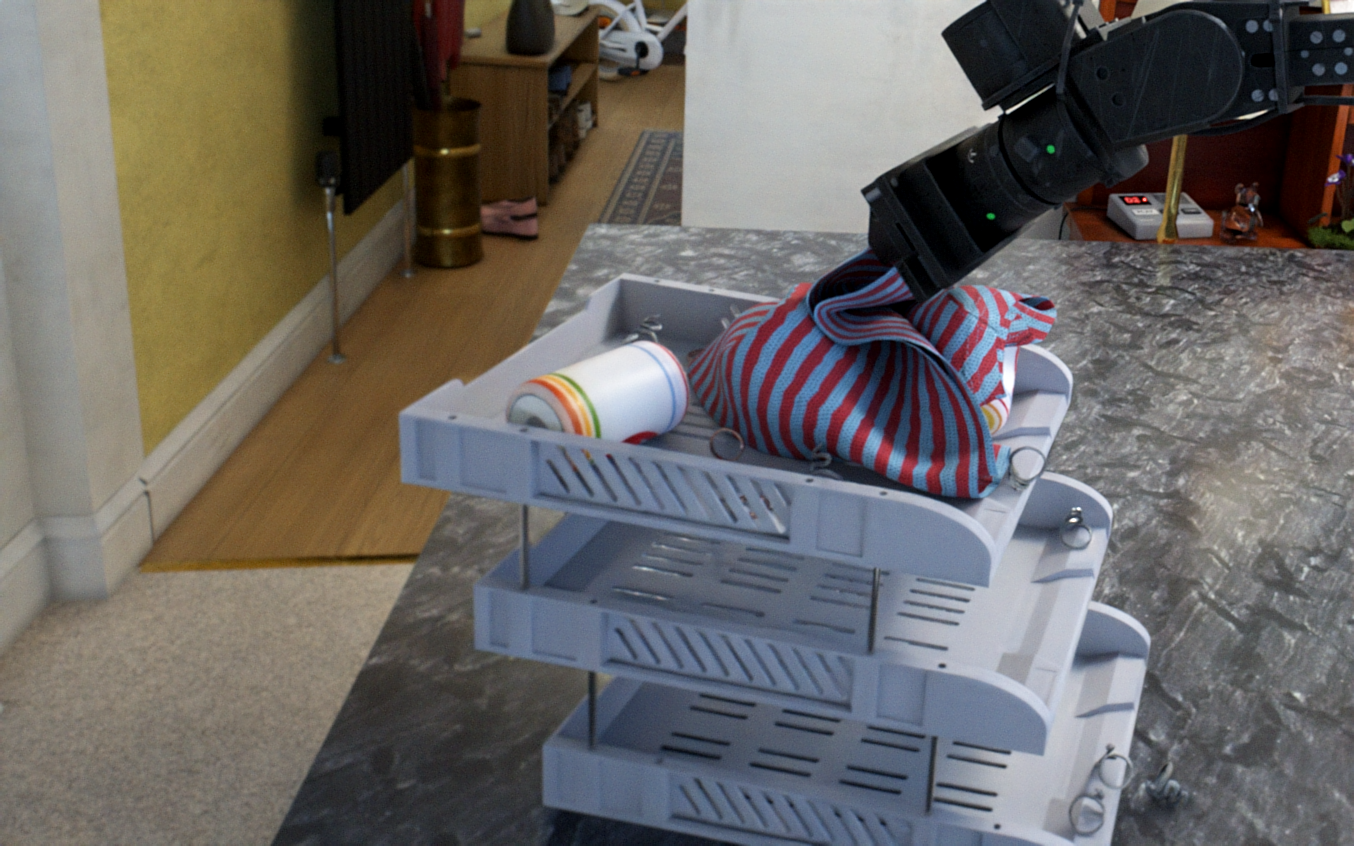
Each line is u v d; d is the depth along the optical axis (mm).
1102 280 1565
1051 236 2297
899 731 772
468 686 762
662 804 676
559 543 728
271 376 2646
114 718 1805
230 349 2488
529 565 699
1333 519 1084
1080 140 643
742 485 628
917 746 760
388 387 2795
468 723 733
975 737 643
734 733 751
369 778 686
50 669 1878
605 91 5425
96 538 2008
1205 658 880
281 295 2721
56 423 1957
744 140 2103
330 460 2494
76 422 1964
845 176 2165
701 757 729
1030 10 635
